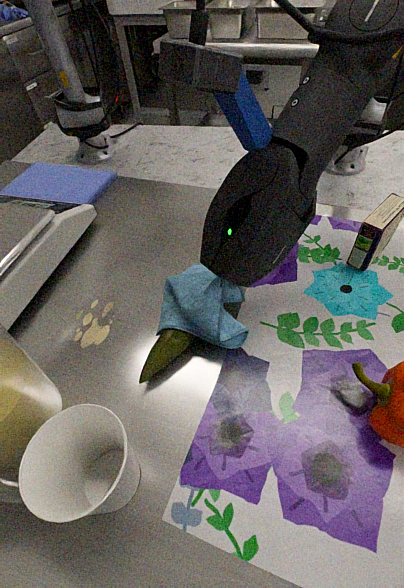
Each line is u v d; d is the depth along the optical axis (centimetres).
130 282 44.2
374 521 25.6
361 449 29.0
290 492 27.2
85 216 50.0
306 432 30.2
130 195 58.3
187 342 35.1
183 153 82.7
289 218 29.3
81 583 24.2
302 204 30.2
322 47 26.9
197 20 20.3
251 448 29.6
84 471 28.5
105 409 23.6
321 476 27.8
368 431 30.0
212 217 29.9
